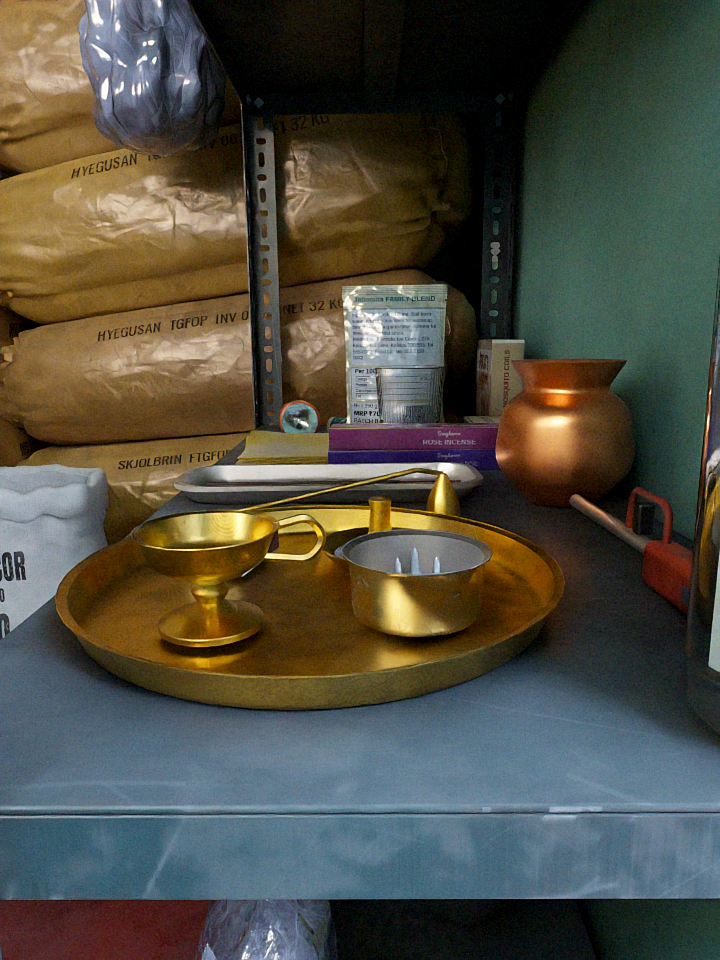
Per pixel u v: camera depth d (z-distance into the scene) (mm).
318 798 202
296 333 1103
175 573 287
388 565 351
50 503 879
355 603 314
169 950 756
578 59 725
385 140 1041
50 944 765
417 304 876
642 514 382
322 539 326
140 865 204
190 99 857
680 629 316
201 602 309
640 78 564
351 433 697
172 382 1117
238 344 1105
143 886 205
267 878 204
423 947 664
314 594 362
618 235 616
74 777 214
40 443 1411
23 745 231
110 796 204
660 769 214
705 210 458
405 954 657
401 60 880
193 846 202
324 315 1106
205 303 1145
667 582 341
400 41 781
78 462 1177
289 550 438
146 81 823
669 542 359
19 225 1087
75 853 203
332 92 990
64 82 1034
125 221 1064
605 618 329
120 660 264
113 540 1206
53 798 204
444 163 1071
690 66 477
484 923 690
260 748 228
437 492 512
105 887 205
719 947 449
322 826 200
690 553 342
